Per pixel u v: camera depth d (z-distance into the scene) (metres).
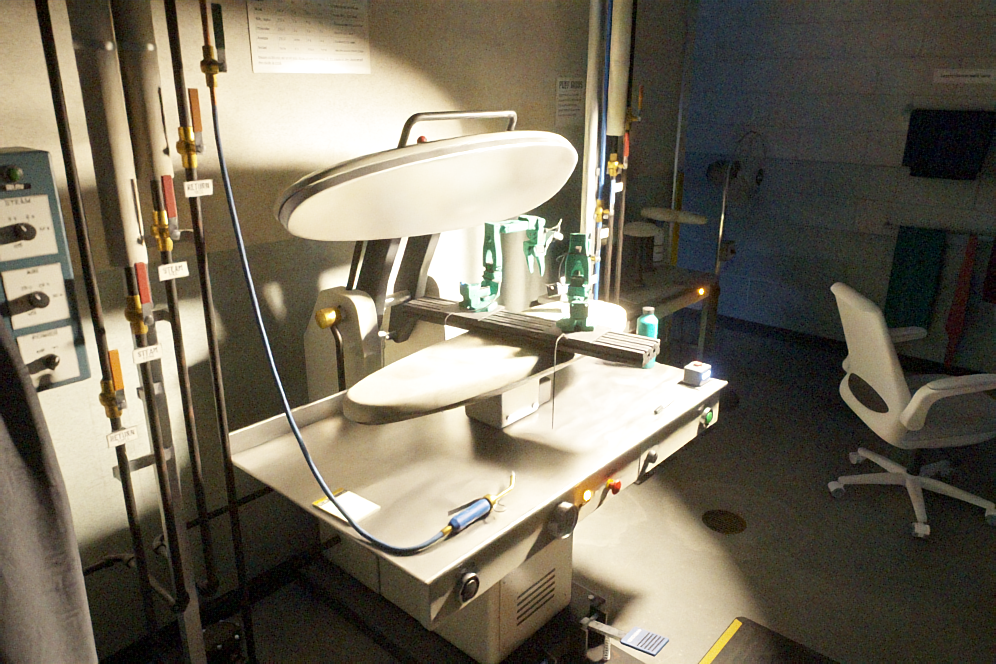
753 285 5.031
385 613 2.333
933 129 3.997
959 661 2.243
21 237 1.271
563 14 3.032
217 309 2.147
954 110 3.928
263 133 2.136
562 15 3.029
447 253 2.822
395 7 2.391
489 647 2.075
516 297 3.207
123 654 2.155
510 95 2.896
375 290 2.187
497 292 2.138
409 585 2.270
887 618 2.421
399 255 2.638
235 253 2.152
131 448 2.042
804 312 4.840
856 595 2.529
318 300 2.236
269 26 2.075
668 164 3.958
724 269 5.146
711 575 2.628
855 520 2.960
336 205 1.708
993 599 2.512
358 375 2.185
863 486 3.209
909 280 4.245
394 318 2.424
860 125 4.353
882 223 4.399
